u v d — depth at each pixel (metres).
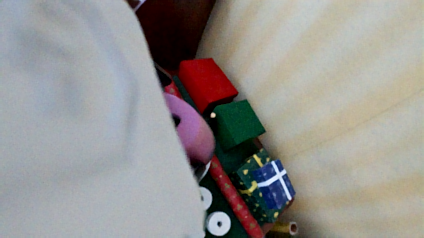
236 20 0.556
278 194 0.420
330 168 0.453
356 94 0.332
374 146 0.324
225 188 0.432
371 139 0.328
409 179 0.257
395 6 0.188
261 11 0.459
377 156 0.322
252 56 0.566
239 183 0.469
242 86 0.665
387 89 0.266
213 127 0.545
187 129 0.095
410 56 0.203
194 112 0.099
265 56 0.521
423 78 0.194
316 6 0.324
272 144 0.637
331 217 0.488
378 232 0.340
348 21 0.282
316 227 0.559
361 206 0.383
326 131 0.434
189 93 0.583
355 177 0.387
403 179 0.270
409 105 0.233
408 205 0.261
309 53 0.397
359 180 0.378
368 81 0.297
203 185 0.449
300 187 0.580
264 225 0.463
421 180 0.231
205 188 0.426
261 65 0.549
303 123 0.493
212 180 0.469
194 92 0.550
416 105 0.220
